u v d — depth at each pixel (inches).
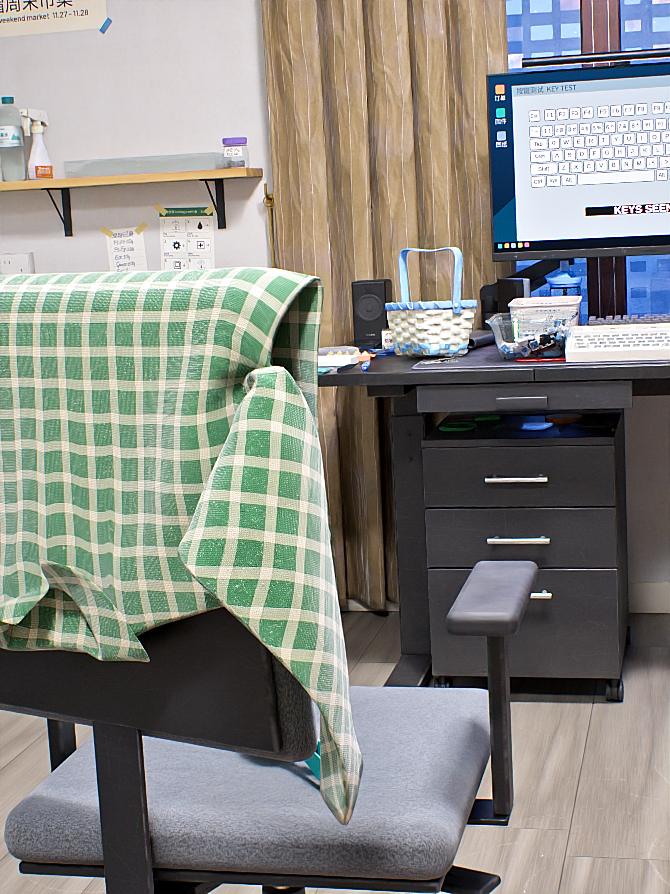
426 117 151.21
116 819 61.93
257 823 61.61
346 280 156.17
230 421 53.14
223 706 57.68
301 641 50.34
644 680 135.91
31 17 161.62
